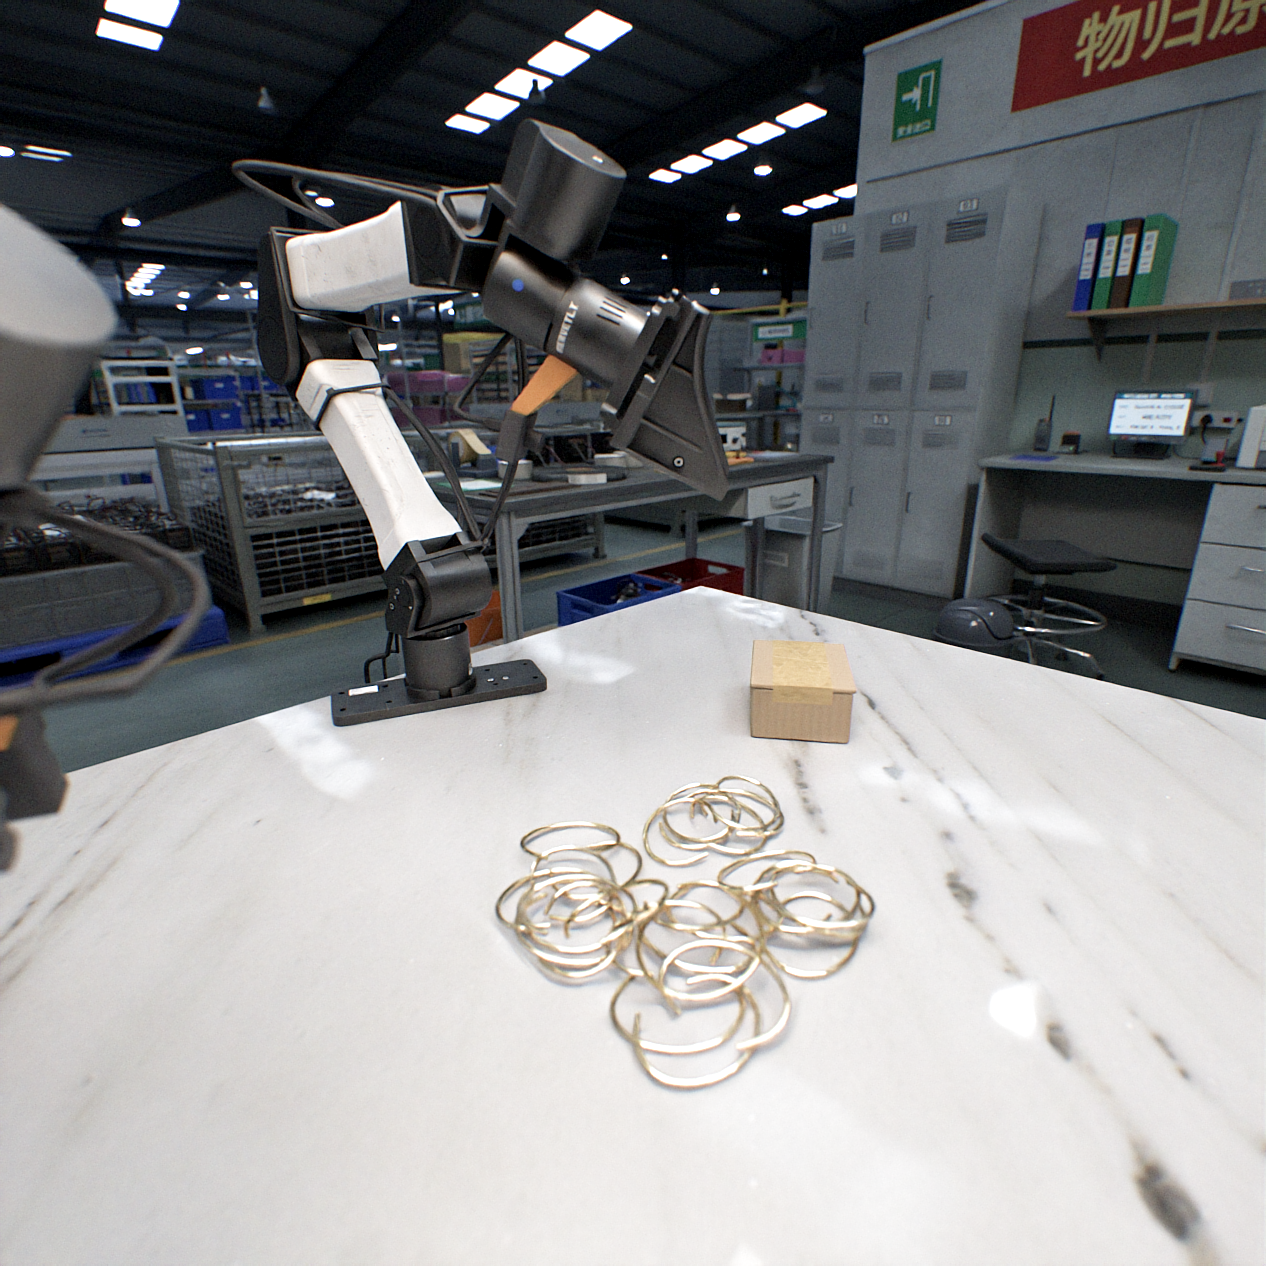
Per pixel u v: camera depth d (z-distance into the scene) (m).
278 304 0.625
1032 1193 0.262
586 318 0.464
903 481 3.426
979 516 3.056
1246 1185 0.264
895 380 3.350
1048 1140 0.280
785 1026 0.332
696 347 0.438
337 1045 0.326
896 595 3.599
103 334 0.180
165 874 0.444
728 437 2.835
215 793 0.533
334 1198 0.264
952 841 0.464
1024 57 3.055
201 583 0.219
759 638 0.841
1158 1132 0.283
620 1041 0.326
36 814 0.252
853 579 3.743
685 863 0.441
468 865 0.448
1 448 0.179
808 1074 0.309
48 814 0.254
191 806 0.517
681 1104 0.297
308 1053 0.322
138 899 0.422
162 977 0.366
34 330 0.163
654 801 0.514
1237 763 0.552
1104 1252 0.244
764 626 0.882
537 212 0.432
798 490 2.649
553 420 6.612
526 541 4.246
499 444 0.514
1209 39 2.642
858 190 3.690
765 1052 0.319
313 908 0.413
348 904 0.415
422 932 0.393
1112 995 0.346
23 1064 0.319
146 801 0.524
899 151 3.504
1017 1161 0.273
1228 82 2.623
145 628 0.282
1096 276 2.837
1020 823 0.481
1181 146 2.767
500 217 0.470
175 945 0.387
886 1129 0.285
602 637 0.853
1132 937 0.381
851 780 0.537
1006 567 3.431
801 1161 0.274
